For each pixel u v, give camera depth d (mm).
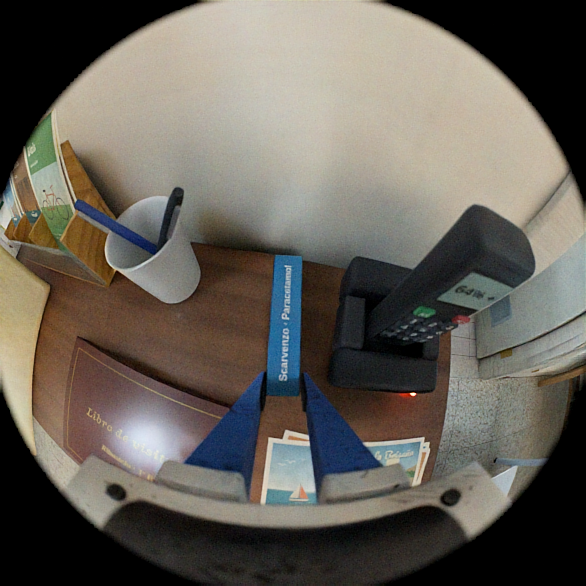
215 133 131
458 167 113
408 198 155
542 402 838
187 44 61
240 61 79
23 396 122
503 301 852
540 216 99
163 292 186
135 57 58
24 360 144
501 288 79
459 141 95
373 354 176
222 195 192
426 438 176
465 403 904
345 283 202
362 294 190
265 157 149
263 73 87
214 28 53
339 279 236
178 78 86
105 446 137
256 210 205
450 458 787
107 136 121
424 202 153
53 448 589
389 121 103
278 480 157
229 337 209
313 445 90
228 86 96
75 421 139
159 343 202
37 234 149
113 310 210
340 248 235
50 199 131
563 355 391
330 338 213
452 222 160
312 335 213
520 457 685
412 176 135
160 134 130
